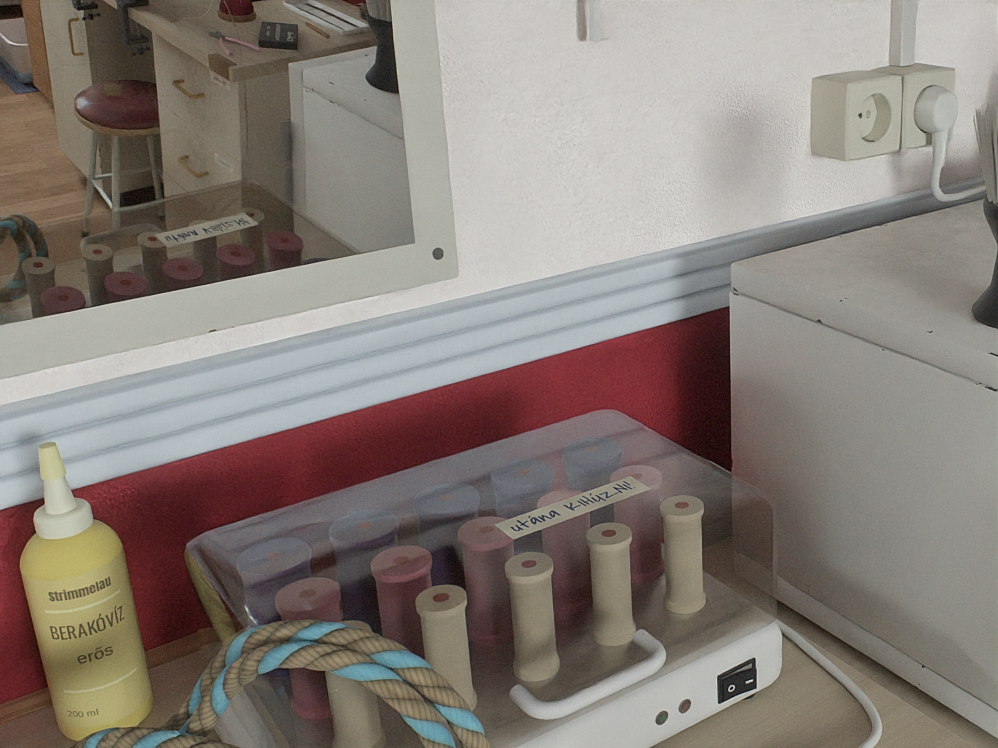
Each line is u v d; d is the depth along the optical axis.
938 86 1.021
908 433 0.767
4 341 0.624
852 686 0.704
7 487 0.663
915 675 0.815
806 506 0.864
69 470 0.681
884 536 0.807
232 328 0.732
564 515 0.645
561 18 0.823
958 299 0.789
